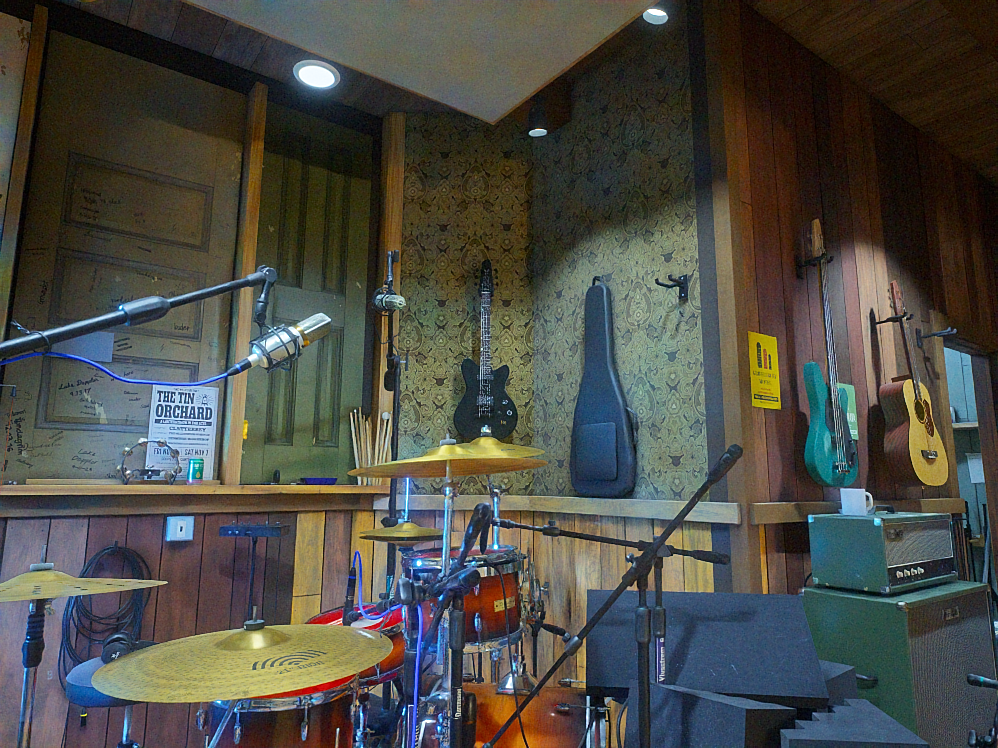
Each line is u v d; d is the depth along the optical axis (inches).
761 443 99.85
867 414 121.41
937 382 141.83
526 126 148.22
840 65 131.87
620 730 109.38
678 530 104.15
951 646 88.98
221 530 108.36
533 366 138.91
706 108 108.21
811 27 120.92
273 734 57.40
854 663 85.78
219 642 48.82
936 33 122.30
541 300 139.07
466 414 133.27
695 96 110.37
